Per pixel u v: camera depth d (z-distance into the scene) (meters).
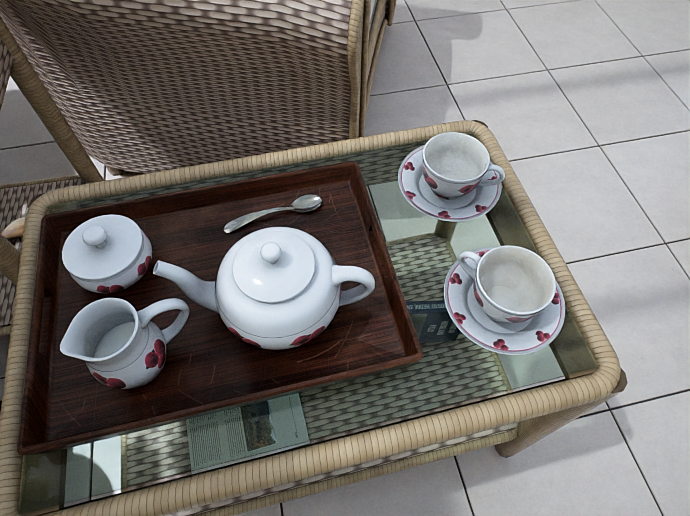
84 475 0.892
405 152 0.767
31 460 0.506
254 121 0.971
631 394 0.985
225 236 0.642
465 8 1.691
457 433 0.523
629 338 1.049
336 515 0.863
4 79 0.777
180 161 1.120
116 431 0.484
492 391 0.843
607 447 0.930
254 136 1.008
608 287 1.115
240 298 0.489
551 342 0.585
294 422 0.804
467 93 1.458
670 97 1.461
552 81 1.493
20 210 1.034
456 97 1.448
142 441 0.792
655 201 1.249
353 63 0.776
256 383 0.539
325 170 0.672
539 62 1.540
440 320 0.807
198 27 0.775
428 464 0.910
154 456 0.780
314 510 0.867
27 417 0.491
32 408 0.500
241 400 0.501
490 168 0.636
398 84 1.476
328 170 0.673
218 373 0.545
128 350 0.462
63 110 1.071
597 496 0.885
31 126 1.361
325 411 0.821
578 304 0.601
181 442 0.792
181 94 0.946
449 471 0.904
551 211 1.228
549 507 0.875
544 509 0.873
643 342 1.045
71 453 0.912
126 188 0.694
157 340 0.507
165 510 0.481
